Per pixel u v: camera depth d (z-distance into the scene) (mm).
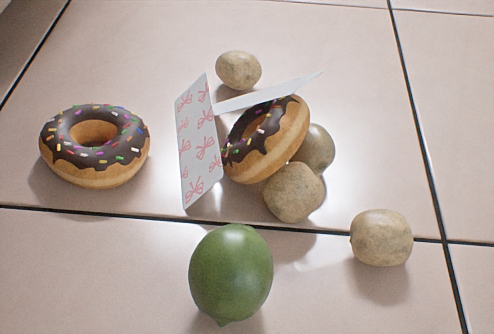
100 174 526
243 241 423
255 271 418
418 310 467
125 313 452
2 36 742
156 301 461
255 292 418
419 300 474
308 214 516
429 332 452
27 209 529
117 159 529
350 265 497
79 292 464
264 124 501
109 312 452
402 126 642
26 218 519
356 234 485
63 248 496
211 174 528
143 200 541
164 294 466
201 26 784
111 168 528
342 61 736
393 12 841
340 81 702
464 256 509
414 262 503
